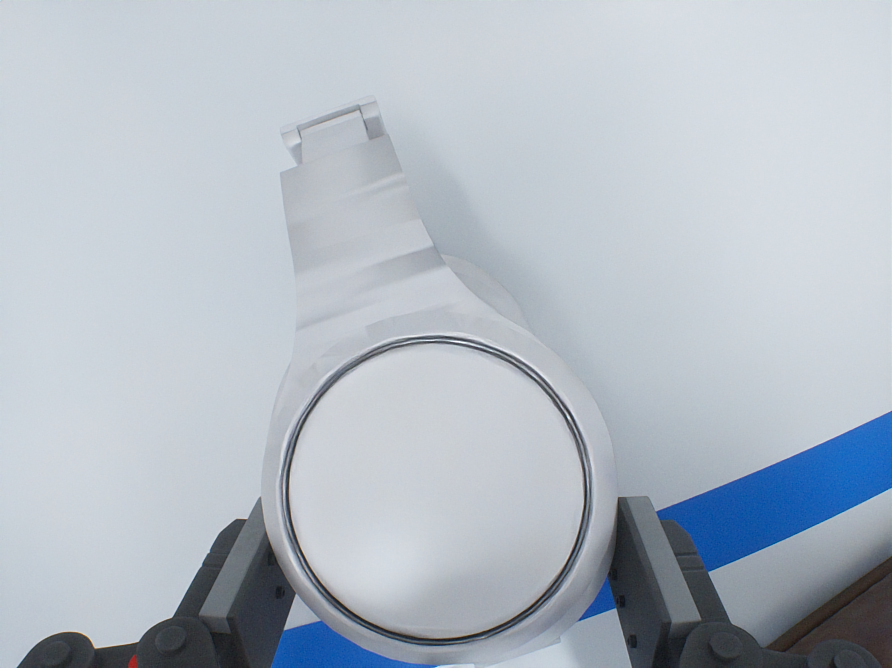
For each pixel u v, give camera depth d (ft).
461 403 0.341
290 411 0.348
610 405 0.734
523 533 0.329
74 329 0.760
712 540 0.716
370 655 0.716
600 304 0.744
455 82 0.772
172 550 0.733
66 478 0.744
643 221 0.751
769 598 0.708
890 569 0.670
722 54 0.766
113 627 0.727
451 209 0.758
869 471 0.716
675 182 0.754
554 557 0.326
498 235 0.754
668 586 0.309
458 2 0.781
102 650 0.281
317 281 0.377
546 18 0.776
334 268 0.379
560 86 0.768
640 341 0.739
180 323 0.756
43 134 0.784
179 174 0.772
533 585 0.324
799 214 0.746
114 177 0.775
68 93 0.788
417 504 0.334
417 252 0.376
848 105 0.757
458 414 0.340
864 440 0.719
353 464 0.339
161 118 0.779
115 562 0.734
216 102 0.779
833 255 0.741
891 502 0.712
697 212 0.750
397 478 0.336
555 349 0.741
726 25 0.770
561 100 0.766
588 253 0.749
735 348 0.735
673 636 0.289
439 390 0.342
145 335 0.756
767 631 0.705
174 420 0.747
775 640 0.669
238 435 0.743
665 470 0.726
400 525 0.333
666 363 0.736
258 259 0.760
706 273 0.743
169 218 0.768
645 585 0.319
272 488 0.340
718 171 0.753
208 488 0.739
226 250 0.762
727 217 0.748
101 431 0.748
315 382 0.345
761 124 0.757
